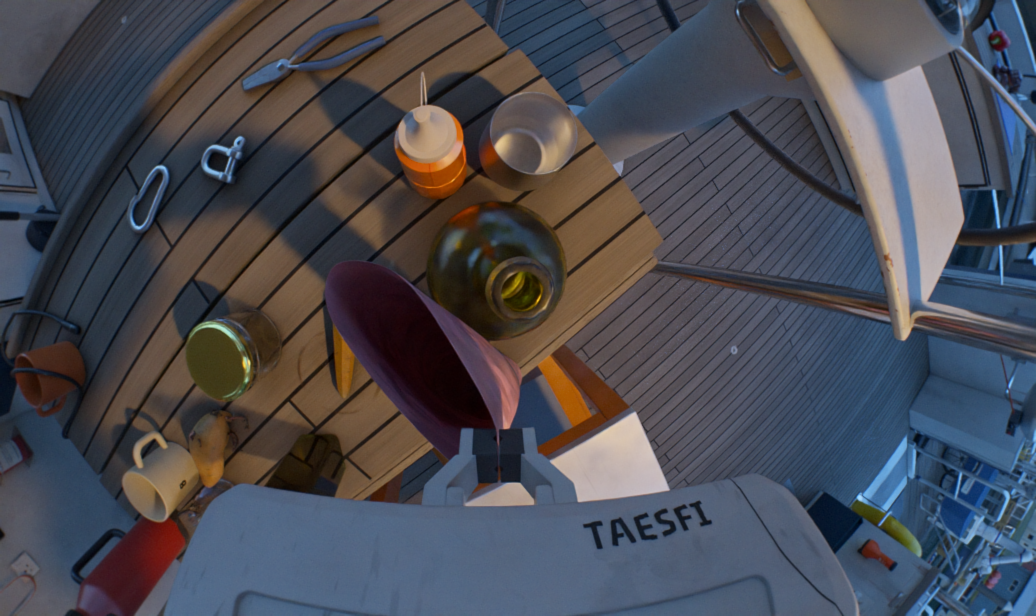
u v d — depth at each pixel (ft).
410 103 1.217
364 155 1.219
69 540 1.953
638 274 1.601
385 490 1.872
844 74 0.607
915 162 0.710
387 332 0.814
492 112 1.281
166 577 3.077
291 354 1.277
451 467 0.414
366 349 0.601
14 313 0.794
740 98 1.347
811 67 0.595
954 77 1.908
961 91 1.925
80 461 2.774
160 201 1.040
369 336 0.672
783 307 4.677
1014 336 0.456
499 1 1.515
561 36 3.500
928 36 0.404
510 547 0.294
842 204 1.935
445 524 0.312
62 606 1.322
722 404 4.711
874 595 3.378
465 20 1.192
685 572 0.264
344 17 1.095
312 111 1.146
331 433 1.357
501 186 1.336
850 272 4.936
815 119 4.240
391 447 1.417
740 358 4.641
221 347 0.944
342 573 0.247
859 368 5.410
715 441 4.811
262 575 0.224
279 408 1.296
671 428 4.589
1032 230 0.770
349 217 1.246
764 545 0.276
